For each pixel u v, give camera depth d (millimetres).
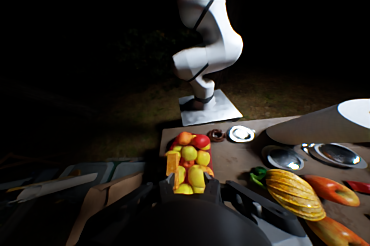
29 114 3684
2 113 4029
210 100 452
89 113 2339
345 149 258
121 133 1696
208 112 516
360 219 198
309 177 236
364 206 207
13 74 3148
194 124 487
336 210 213
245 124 409
